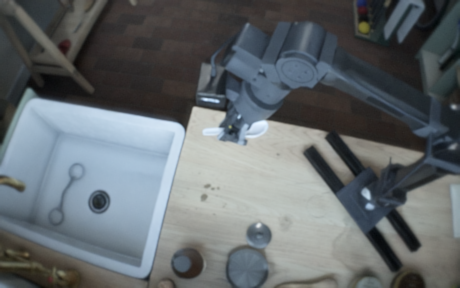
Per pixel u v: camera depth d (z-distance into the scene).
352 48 2.146
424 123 0.364
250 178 0.832
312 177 0.837
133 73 2.006
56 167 1.060
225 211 0.797
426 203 0.814
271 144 0.869
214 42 2.116
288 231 0.782
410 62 2.133
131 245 0.971
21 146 0.881
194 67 2.031
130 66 2.027
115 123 0.903
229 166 0.842
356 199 0.775
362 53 2.134
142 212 1.014
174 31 2.149
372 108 1.960
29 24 1.292
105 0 1.901
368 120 1.926
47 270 0.644
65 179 1.044
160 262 0.743
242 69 0.429
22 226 0.787
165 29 2.156
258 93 0.466
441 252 0.759
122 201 1.025
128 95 1.942
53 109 0.895
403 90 0.375
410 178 0.547
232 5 2.262
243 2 2.279
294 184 0.829
